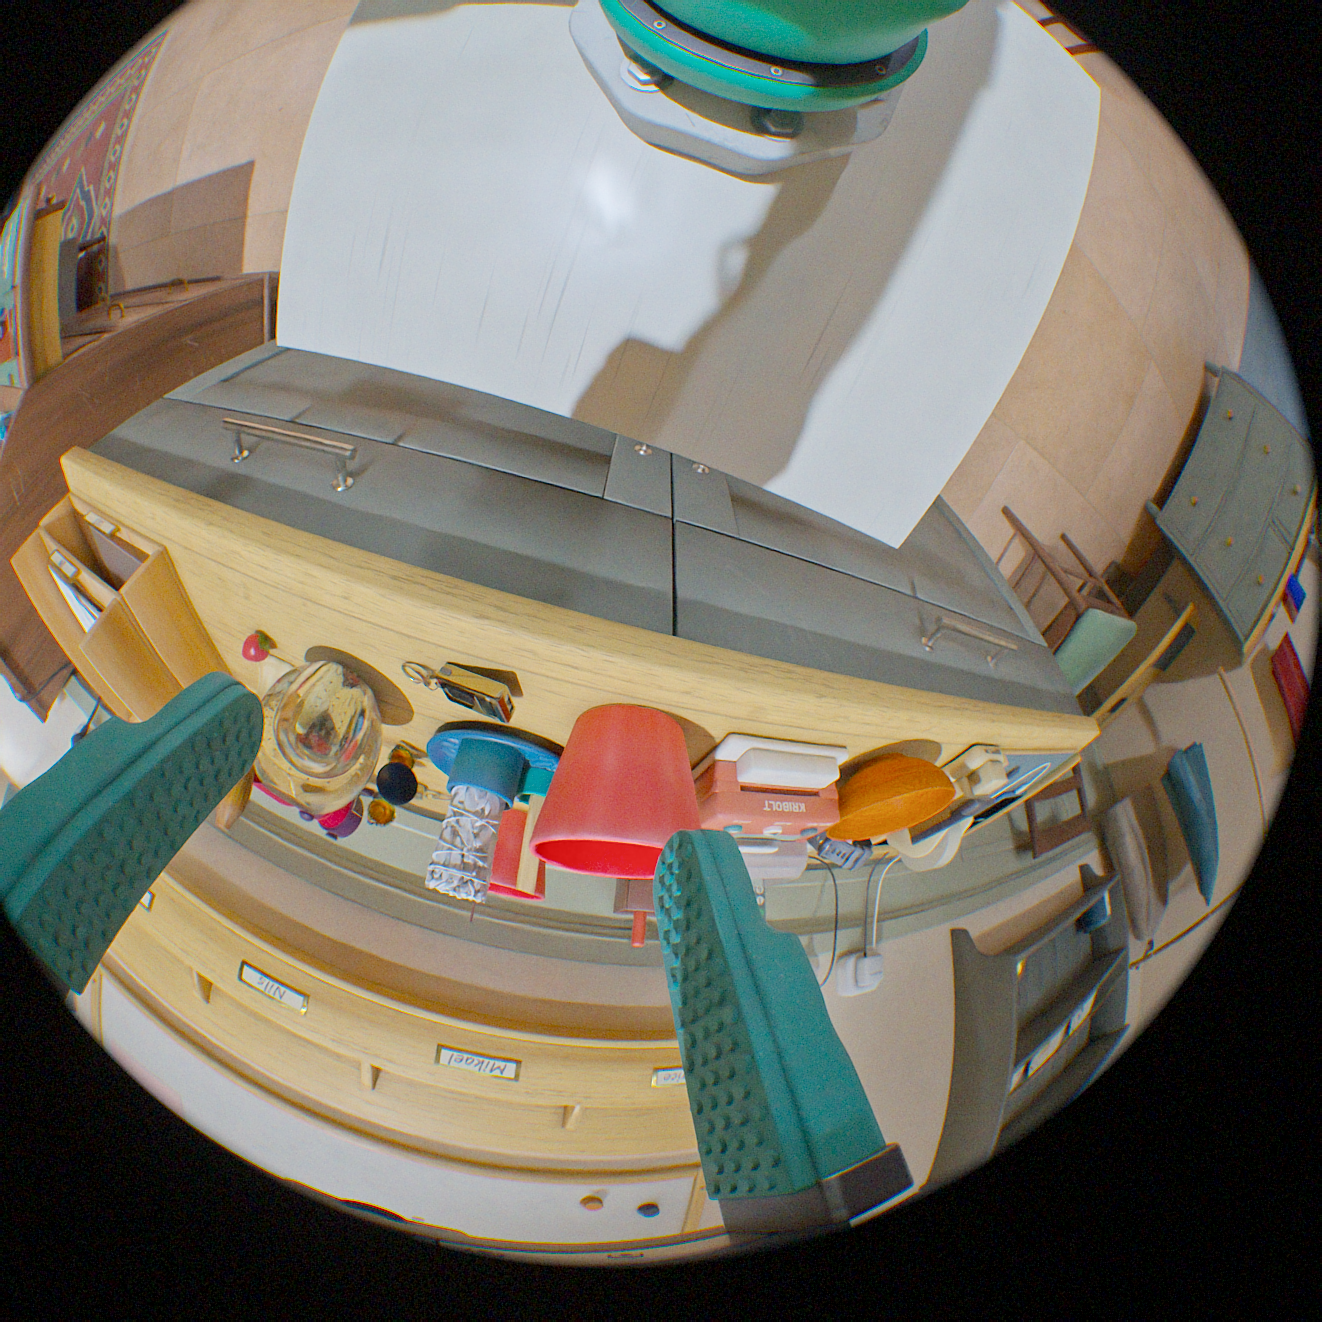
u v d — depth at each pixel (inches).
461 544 11.63
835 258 7.73
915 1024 12.71
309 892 14.71
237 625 11.27
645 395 10.59
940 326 8.13
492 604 9.83
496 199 7.59
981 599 19.13
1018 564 42.38
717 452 11.37
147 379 17.50
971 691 12.80
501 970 15.21
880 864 23.50
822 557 16.59
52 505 10.78
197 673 11.62
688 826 8.28
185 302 18.36
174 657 10.21
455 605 9.49
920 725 10.92
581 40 3.94
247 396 14.63
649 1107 9.44
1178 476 26.01
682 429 11.07
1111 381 24.28
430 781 16.81
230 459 11.32
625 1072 10.04
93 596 7.85
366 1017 9.24
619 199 7.54
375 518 11.40
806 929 19.37
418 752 14.76
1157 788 22.19
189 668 11.11
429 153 6.68
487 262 8.63
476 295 9.17
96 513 8.52
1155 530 33.02
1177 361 16.83
